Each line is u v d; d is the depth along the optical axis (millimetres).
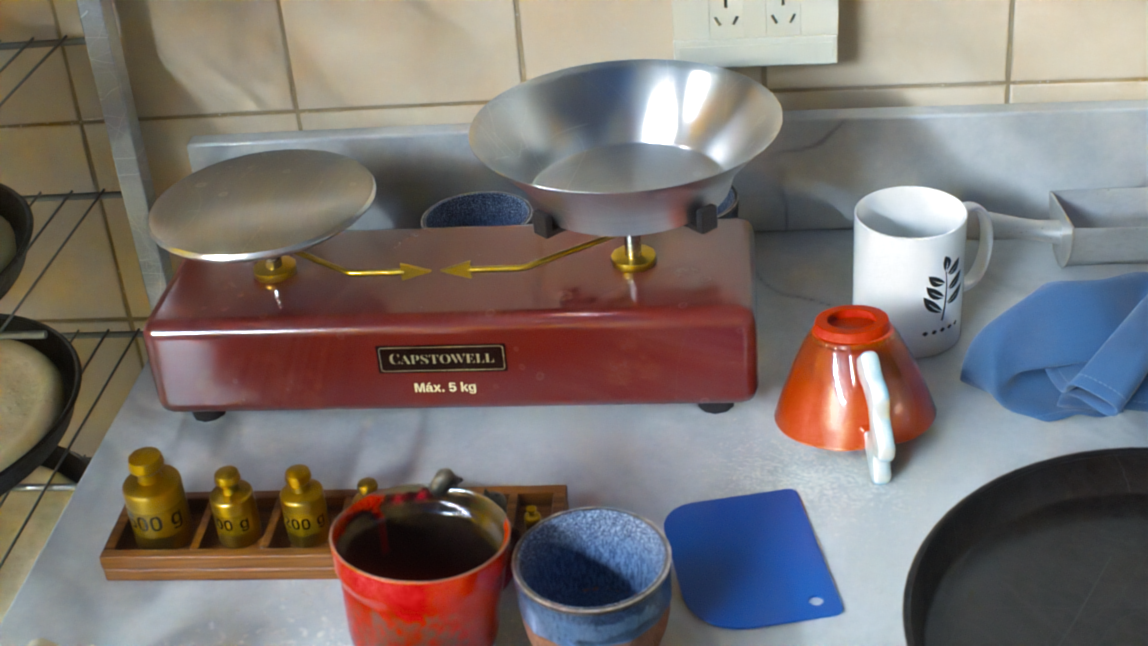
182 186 1110
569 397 1053
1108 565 897
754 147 1008
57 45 1231
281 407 1081
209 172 1126
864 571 914
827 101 1256
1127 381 977
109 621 931
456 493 882
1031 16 1202
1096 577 889
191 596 945
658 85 1099
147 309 1422
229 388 1075
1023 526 934
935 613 877
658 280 1050
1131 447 947
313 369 1060
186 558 948
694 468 1014
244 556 944
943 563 903
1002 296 1163
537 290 1052
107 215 1374
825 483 989
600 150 1098
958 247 1070
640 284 1047
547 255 1093
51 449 1227
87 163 1348
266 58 1281
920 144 1224
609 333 1023
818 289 1194
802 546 935
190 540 977
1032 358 1024
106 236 1386
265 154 1142
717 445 1034
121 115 1262
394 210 1299
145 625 926
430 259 1102
